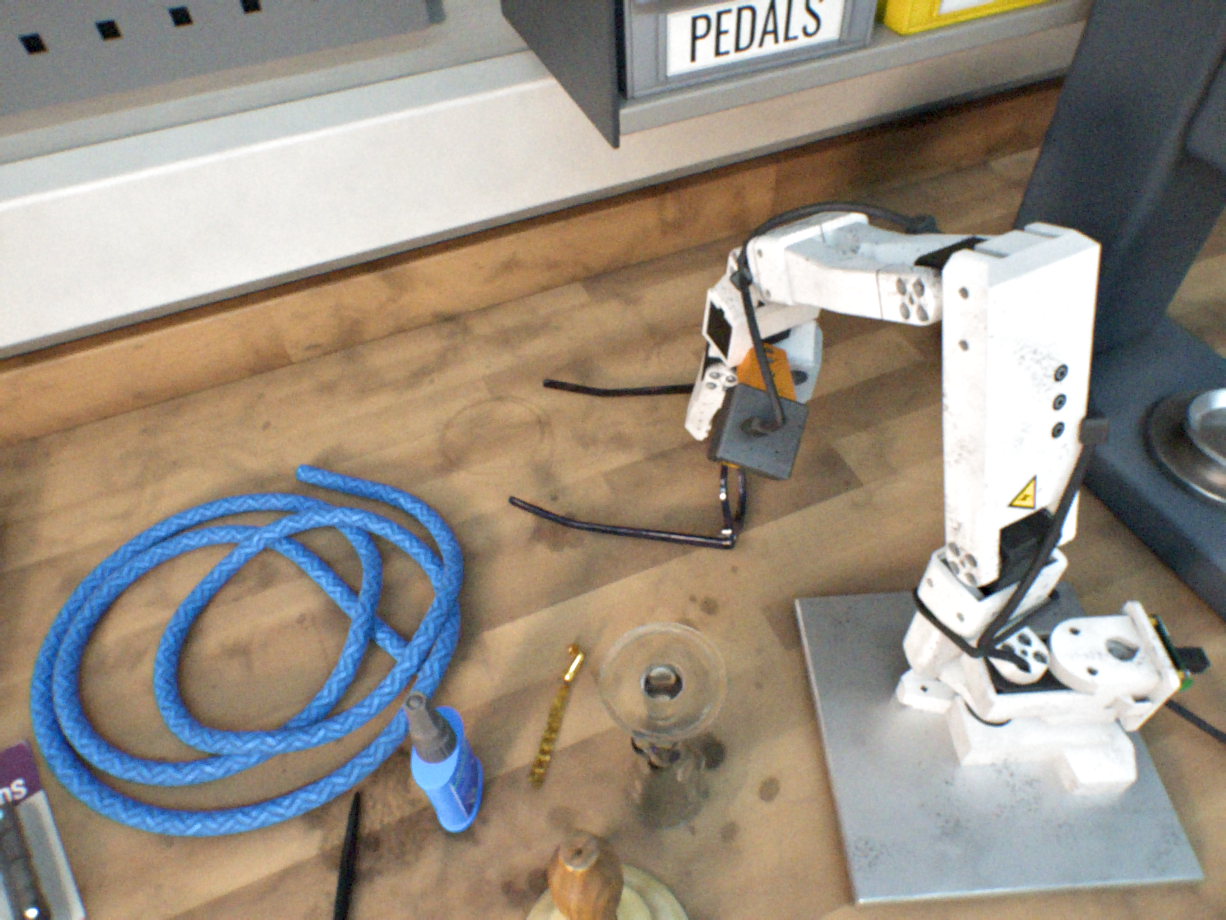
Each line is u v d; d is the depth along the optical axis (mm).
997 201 780
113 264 522
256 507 563
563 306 700
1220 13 416
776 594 517
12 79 469
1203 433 533
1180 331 608
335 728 452
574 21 428
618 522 555
